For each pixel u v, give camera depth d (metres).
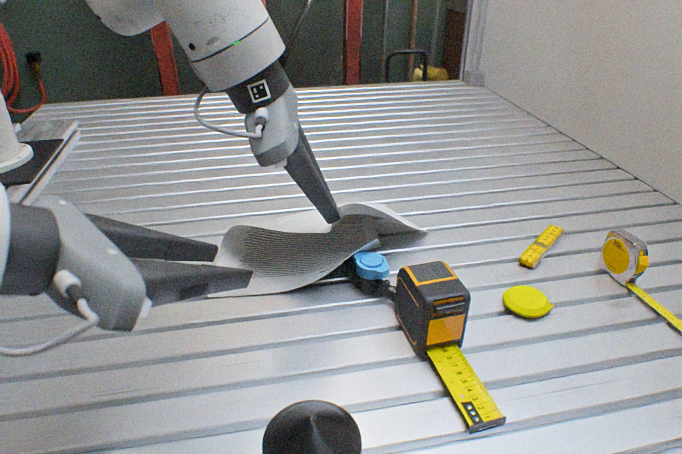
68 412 0.427
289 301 0.544
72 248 0.266
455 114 1.106
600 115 0.887
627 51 0.805
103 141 0.975
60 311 0.530
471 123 1.060
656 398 0.433
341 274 0.586
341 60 2.232
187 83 2.160
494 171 0.839
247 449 0.386
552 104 1.026
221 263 0.603
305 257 0.616
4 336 0.495
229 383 0.445
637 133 0.805
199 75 0.439
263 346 0.490
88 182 0.809
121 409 0.419
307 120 1.080
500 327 0.506
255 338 0.494
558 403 0.422
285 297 0.550
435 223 0.689
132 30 0.421
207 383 0.444
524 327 0.505
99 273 0.258
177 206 0.737
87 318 0.238
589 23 0.887
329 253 0.623
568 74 0.963
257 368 0.459
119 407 0.420
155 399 0.438
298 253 0.623
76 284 0.258
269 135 0.384
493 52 1.244
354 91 1.270
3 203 0.248
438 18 2.212
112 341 0.490
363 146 0.942
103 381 0.445
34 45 1.966
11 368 0.458
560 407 0.418
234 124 1.055
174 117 1.097
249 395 0.432
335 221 0.506
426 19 2.205
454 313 0.447
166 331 0.514
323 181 0.488
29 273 0.263
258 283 0.570
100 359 0.469
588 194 0.764
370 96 1.230
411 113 1.119
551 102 1.028
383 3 2.033
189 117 1.096
